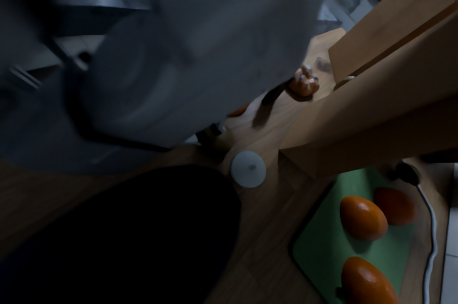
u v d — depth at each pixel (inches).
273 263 7.05
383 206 9.56
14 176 5.39
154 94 2.14
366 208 8.14
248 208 7.59
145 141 3.87
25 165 2.94
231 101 3.77
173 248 2.17
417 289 9.02
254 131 9.40
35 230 5.09
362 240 8.29
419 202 11.98
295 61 3.24
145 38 2.40
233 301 6.08
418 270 9.55
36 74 36.49
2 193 5.16
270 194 8.23
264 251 7.11
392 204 9.28
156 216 2.29
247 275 6.55
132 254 2.03
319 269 7.30
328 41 17.08
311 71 11.84
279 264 7.11
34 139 2.51
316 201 9.00
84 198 5.77
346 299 7.13
